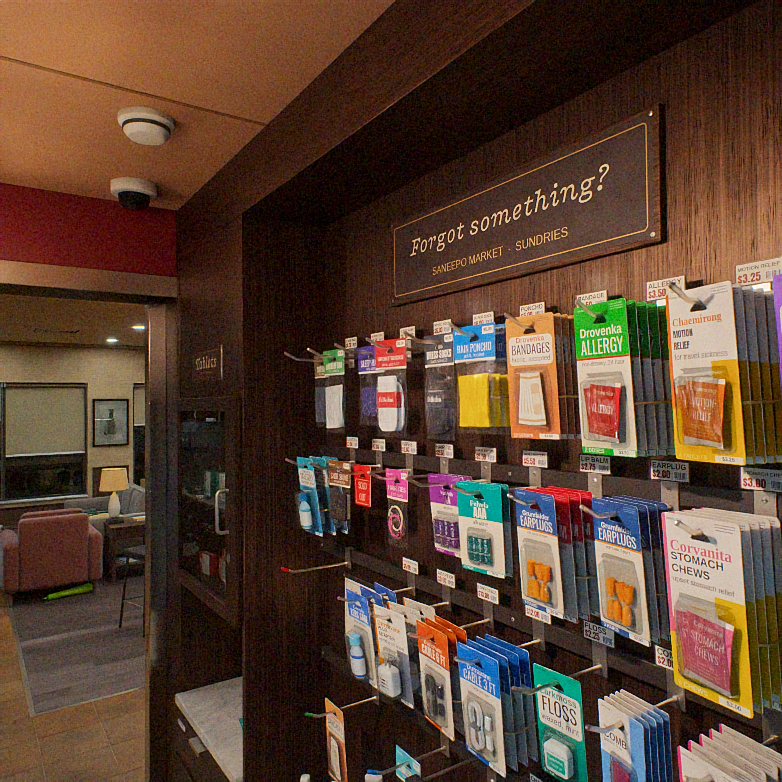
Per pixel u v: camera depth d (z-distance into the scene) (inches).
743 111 32.51
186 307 82.44
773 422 27.50
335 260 68.54
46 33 45.22
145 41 46.20
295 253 68.61
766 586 27.43
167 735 88.94
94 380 355.06
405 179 55.94
